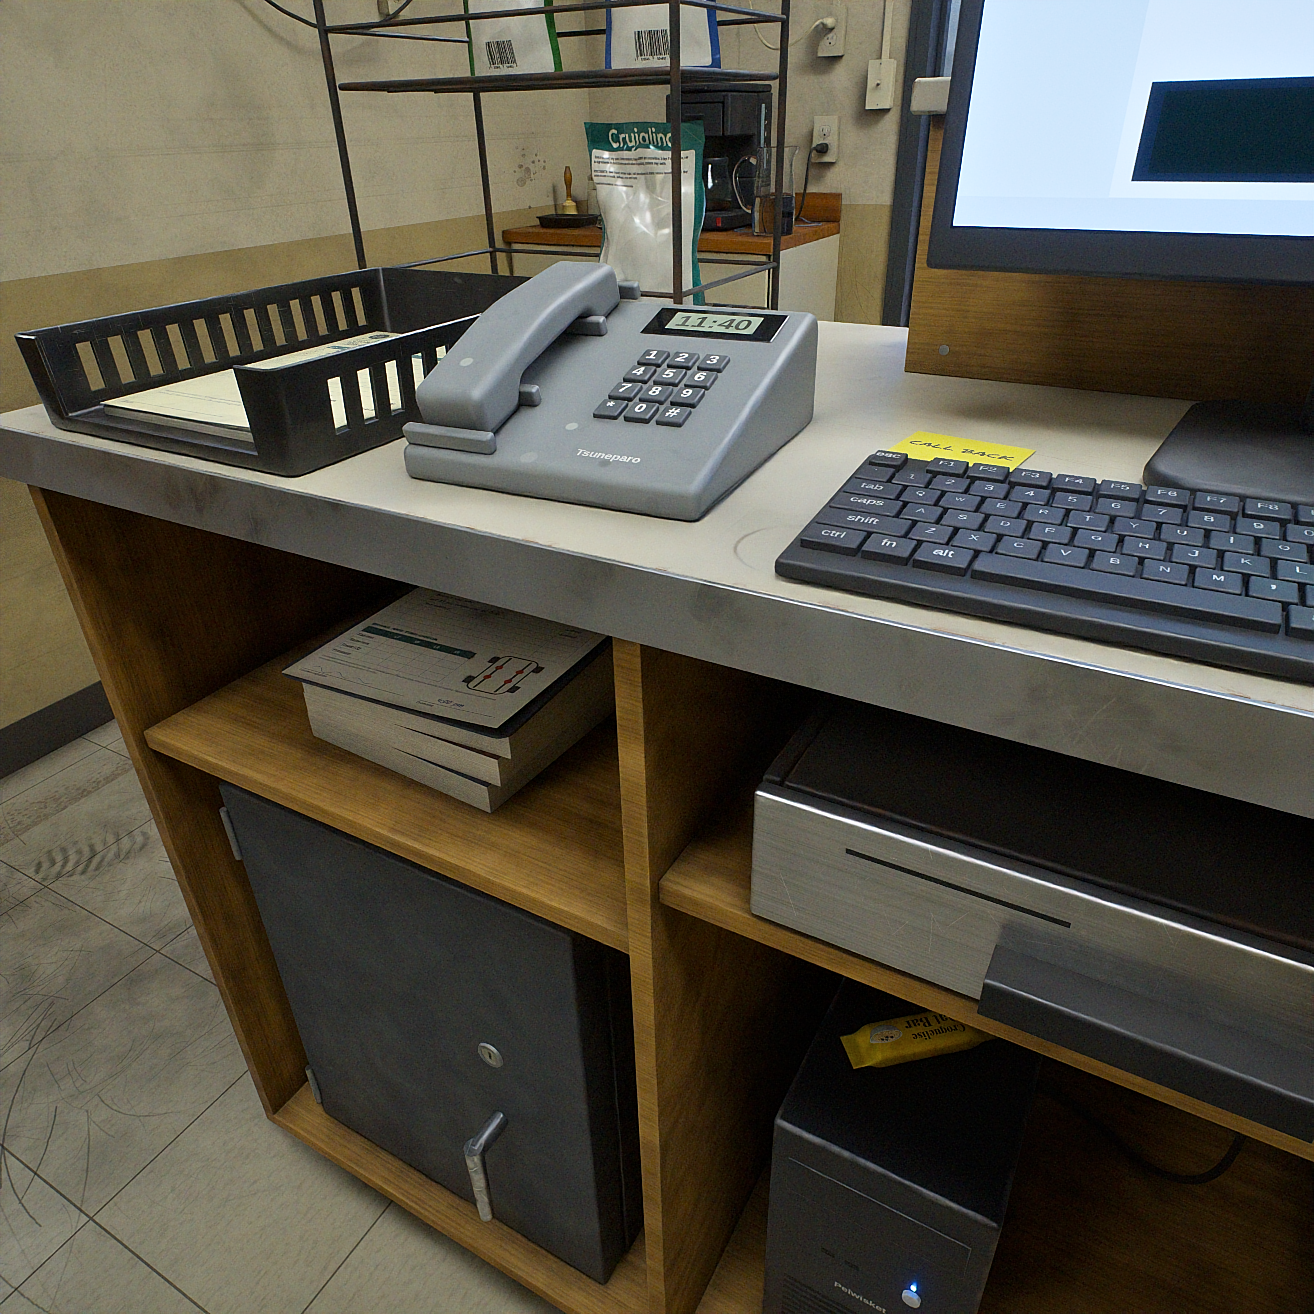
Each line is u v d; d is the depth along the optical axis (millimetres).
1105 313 662
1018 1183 1022
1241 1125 445
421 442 535
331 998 948
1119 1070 466
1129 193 492
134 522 790
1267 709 325
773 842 507
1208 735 339
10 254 1684
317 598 985
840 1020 785
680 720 552
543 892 656
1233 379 642
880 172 2684
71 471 644
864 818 476
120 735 2008
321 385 549
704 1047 743
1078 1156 1047
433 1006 845
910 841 461
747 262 924
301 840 827
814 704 748
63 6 1668
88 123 1747
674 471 482
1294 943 400
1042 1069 1143
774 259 908
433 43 2411
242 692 896
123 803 1805
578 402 548
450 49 2464
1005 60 497
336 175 2247
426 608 862
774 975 886
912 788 494
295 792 760
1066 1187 1018
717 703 597
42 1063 1304
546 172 2913
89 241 1796
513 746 705
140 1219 1114
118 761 1925
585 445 513
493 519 490
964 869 452
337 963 904
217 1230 1101
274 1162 1172
